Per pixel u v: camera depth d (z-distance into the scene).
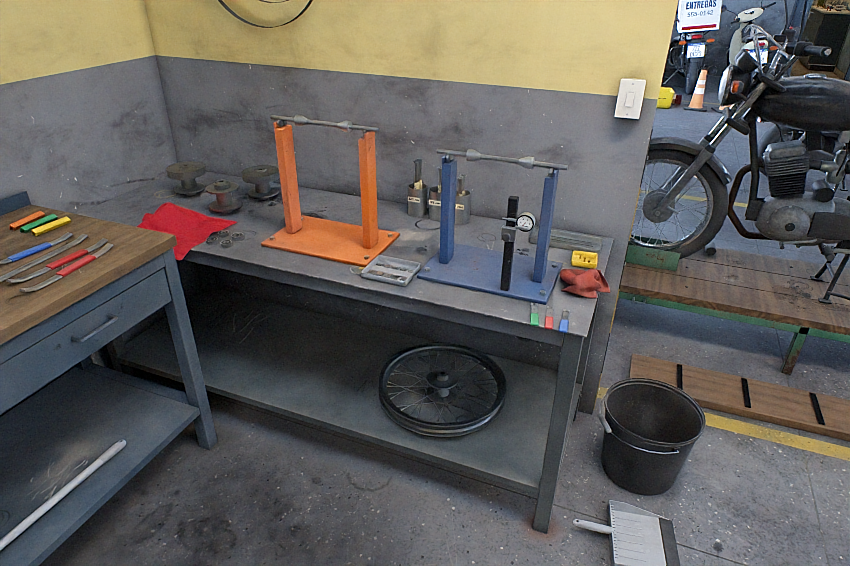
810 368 2.733
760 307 2.633
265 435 2.321
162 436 2.011
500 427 2.093
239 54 2.277
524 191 2.096
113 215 2.169
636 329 3.001
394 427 2.088
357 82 2.144
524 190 2.094
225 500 2.046
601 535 1.939
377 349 2.494
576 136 1.937
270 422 2.385
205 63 2.357
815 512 2.027
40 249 1.731
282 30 2.161
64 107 2.106
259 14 2.166
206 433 2.206
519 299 1.673
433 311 1.682
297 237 1.992
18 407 2.130
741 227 2.833
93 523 1.959
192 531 1.936
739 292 2.748
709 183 2.708
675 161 2.721
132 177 2.446
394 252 1.927
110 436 2.008
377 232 1.941
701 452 2.266
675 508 2.036
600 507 2.036
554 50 1.839
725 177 2.652
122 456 1.930
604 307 2.190
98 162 2.281
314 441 2.296
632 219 1.996
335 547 1.890
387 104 2.140
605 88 1.835
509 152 2.050
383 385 2.175
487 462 1.949
